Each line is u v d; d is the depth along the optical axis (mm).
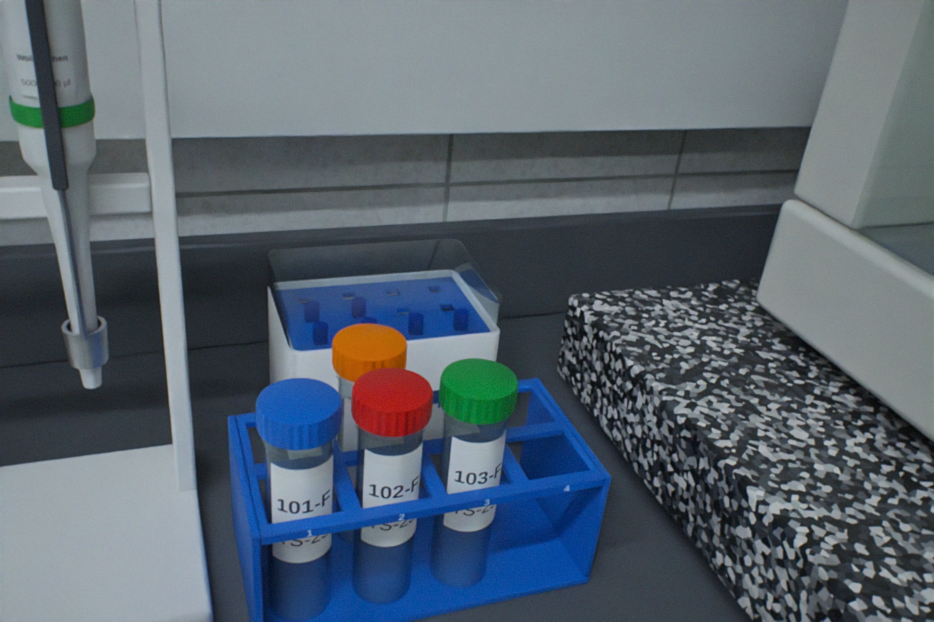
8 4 305
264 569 428
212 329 598
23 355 561
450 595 424
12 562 406
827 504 401
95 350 386
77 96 329
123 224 580
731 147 722
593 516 425
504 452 420
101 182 369
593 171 687
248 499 375
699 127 641
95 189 366
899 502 407
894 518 396
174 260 395
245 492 378
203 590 402
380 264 618
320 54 521
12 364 562
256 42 505
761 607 404
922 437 456
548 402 462
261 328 611
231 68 508
